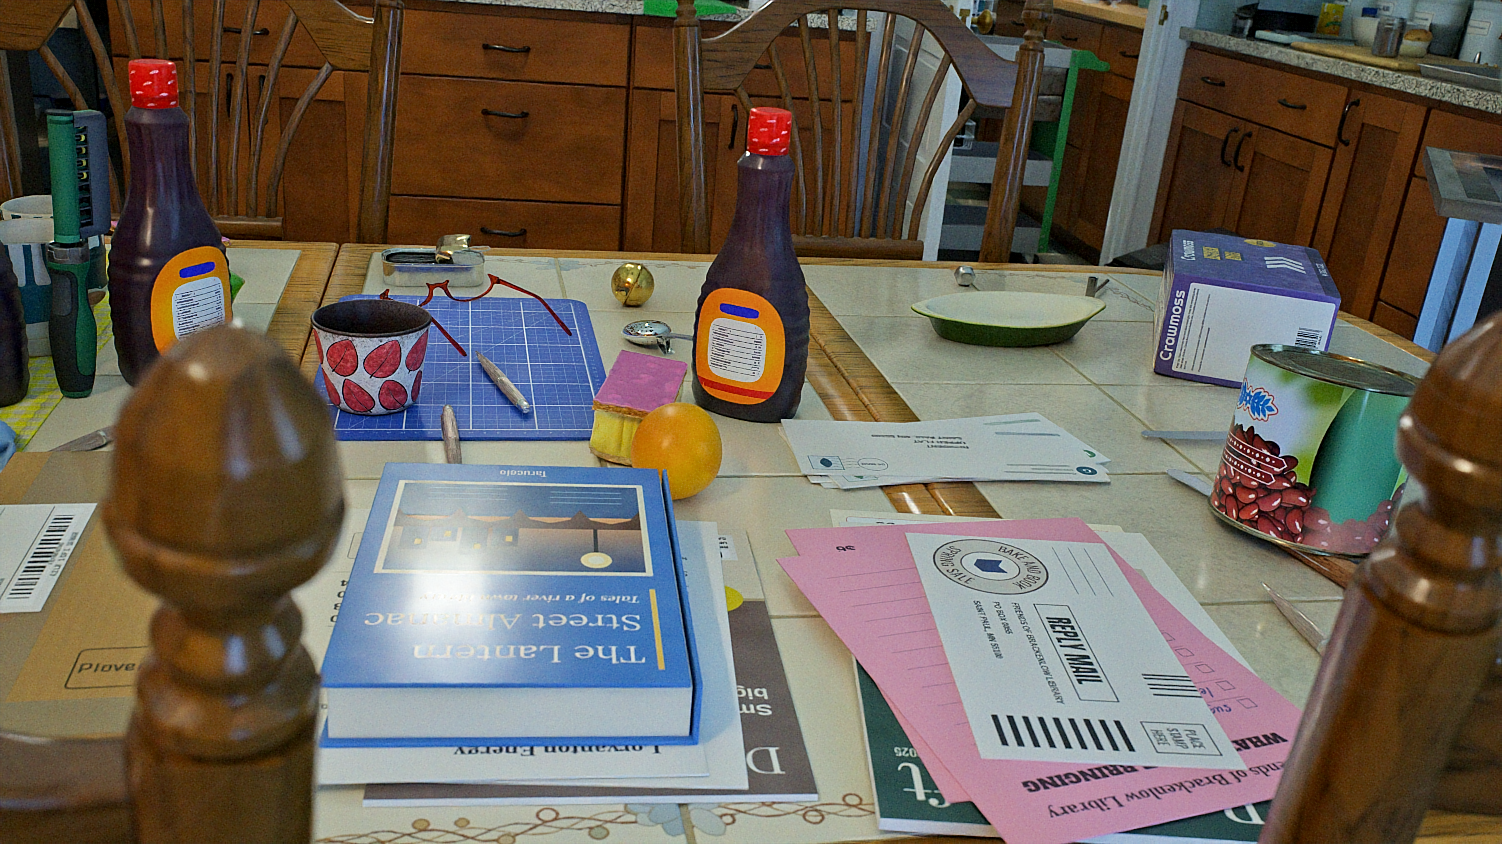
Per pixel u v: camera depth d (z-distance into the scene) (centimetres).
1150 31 397.9
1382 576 32.8
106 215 97.3
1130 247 417.6
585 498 79.5
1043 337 129.2
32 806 23.8
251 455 20.4
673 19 314.4
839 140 168.1
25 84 296.7
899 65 359.4
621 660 63.1
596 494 80.2
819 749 65.1
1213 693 70.4
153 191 97.1
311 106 308.0
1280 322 120.1
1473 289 159.3
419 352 98.9
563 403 104.9
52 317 95.7
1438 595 31.9
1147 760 64.0
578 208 326.3
